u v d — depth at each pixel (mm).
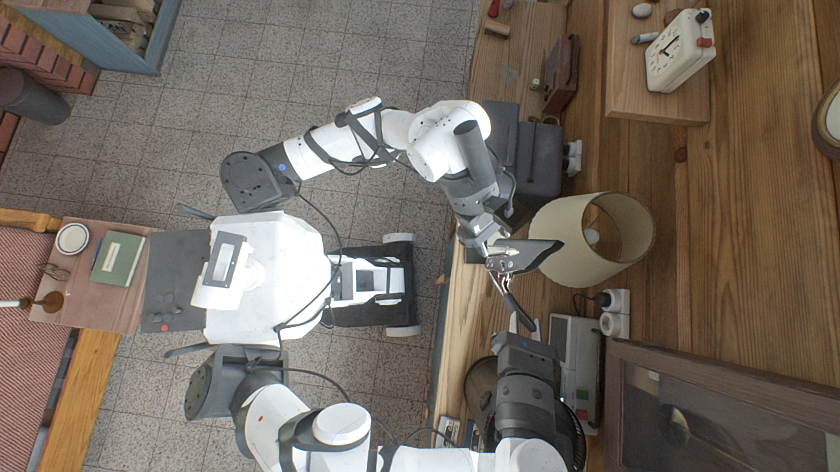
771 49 507
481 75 1438
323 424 389
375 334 1778
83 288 1251
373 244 1872
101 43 1834
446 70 2078
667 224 684
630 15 646
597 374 775
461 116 417
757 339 471
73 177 1970
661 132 741
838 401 290
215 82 2081
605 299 782
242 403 483
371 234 1883
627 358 586
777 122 483
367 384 1730
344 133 614
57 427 1453
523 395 441
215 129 2019
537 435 413
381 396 1718
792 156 456
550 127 1080
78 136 2021
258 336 559
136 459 1675
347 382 1733
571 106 1300
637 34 638
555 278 753
